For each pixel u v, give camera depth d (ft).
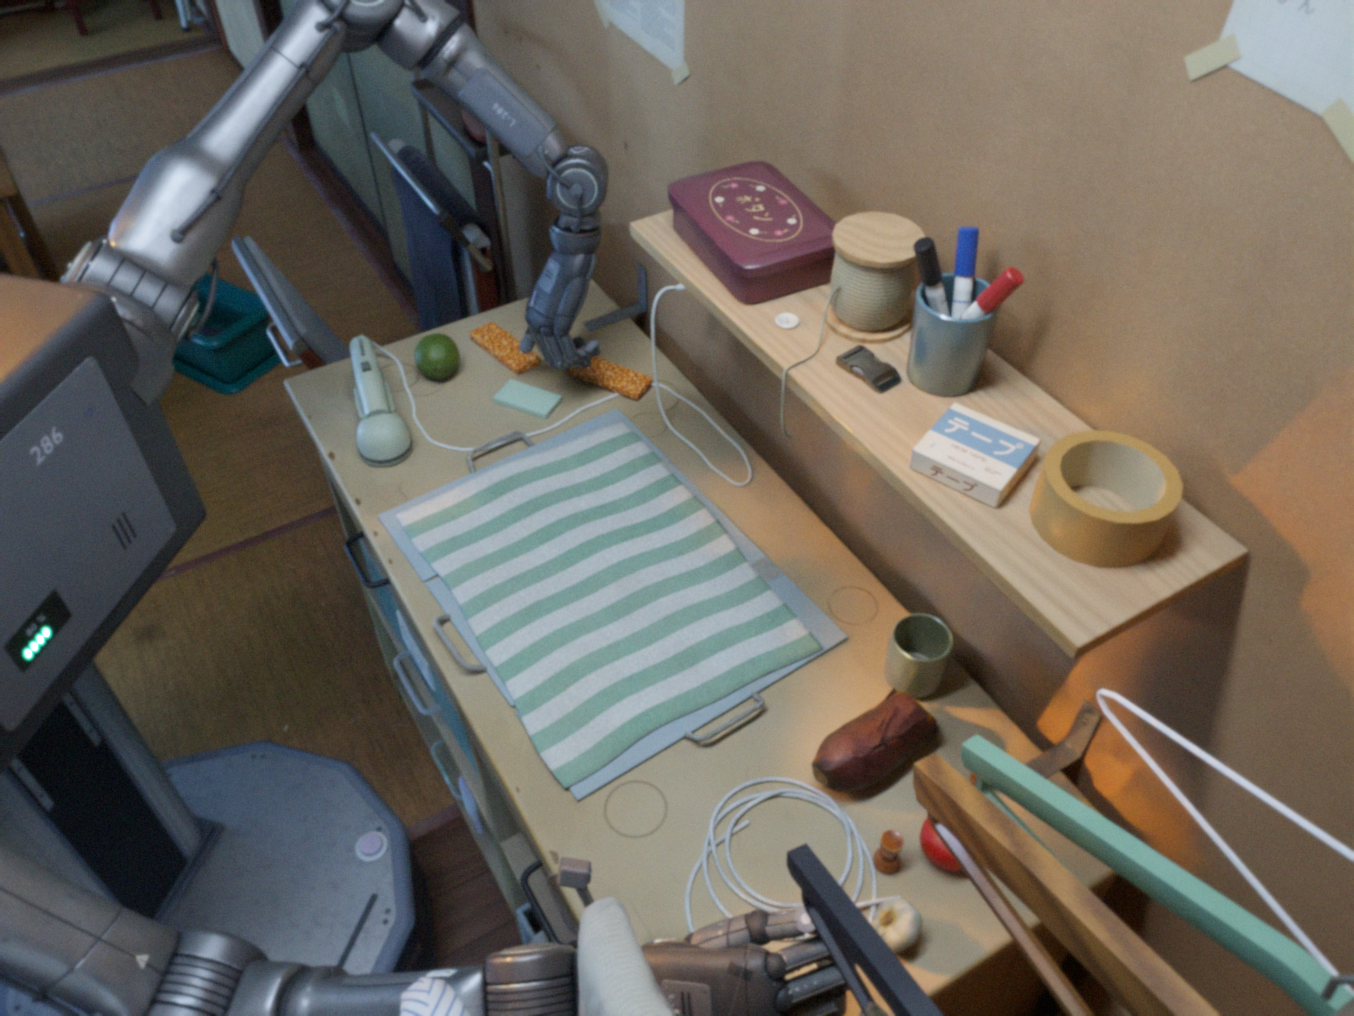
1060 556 2.792
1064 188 2.904
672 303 5.279
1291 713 2.903
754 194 3.707
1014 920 1.777
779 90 3.858
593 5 4.835
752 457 4.817
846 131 3.617
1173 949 3.740
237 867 5.404
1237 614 2.937
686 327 5.243
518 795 3.687
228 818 5.587
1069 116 2.801
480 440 4.906
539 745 3.782
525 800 3.674
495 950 5.963
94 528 3.329
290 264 10.544
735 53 4.010
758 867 3.505
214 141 3.680
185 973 3.097
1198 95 2.467
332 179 11.649
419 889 5.695
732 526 4.512
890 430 3.126
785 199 3.683
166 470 3.608
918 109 3.278
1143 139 2.636
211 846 5.469
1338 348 2.403
